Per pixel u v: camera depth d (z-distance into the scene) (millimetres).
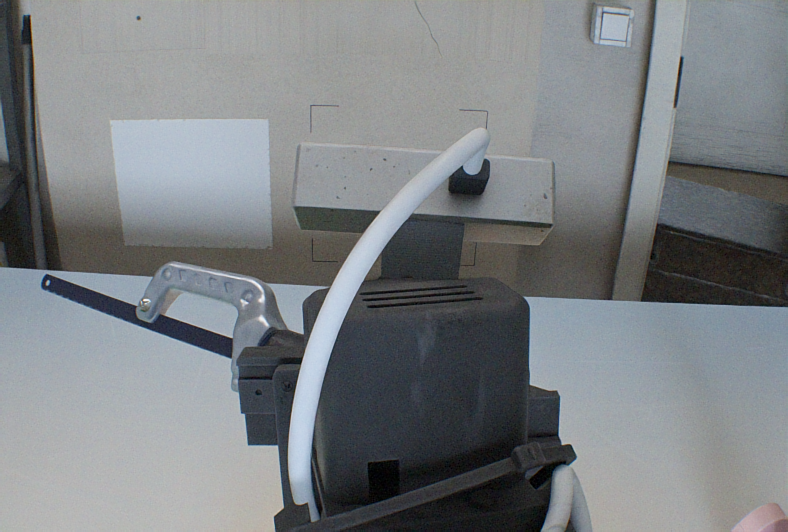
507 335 198
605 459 797
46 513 690
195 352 935
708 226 2347
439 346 195
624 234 1571
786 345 978
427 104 1375
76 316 985
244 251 1517
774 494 738
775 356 956
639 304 1060
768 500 731
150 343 945
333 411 196
